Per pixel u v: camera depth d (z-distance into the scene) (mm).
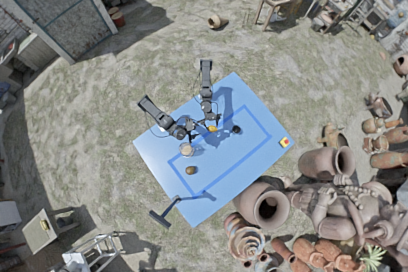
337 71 2468
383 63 2664
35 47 2019
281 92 2300
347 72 2470
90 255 1710
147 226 1859
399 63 2552
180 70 2382
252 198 1284
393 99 2391
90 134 2138
